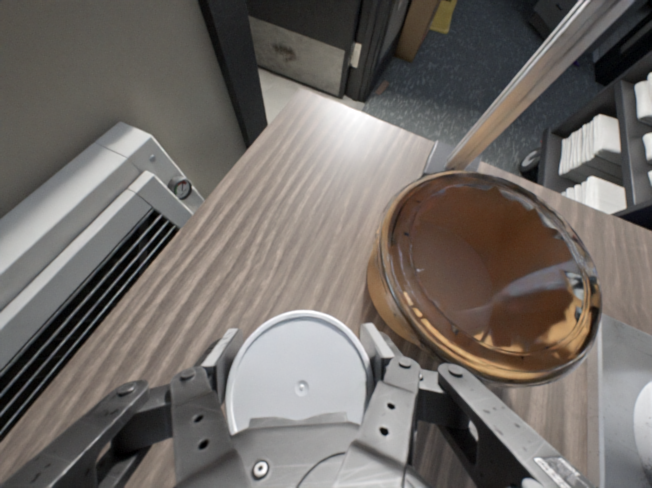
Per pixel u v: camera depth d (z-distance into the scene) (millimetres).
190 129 338
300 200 239
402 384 79
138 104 258
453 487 159
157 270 201
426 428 171
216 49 313
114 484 65
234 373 104
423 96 1508
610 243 248
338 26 1105
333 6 1047
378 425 58
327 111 293
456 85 1580
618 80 901
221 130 398
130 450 74
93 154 229
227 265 207
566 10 1705
